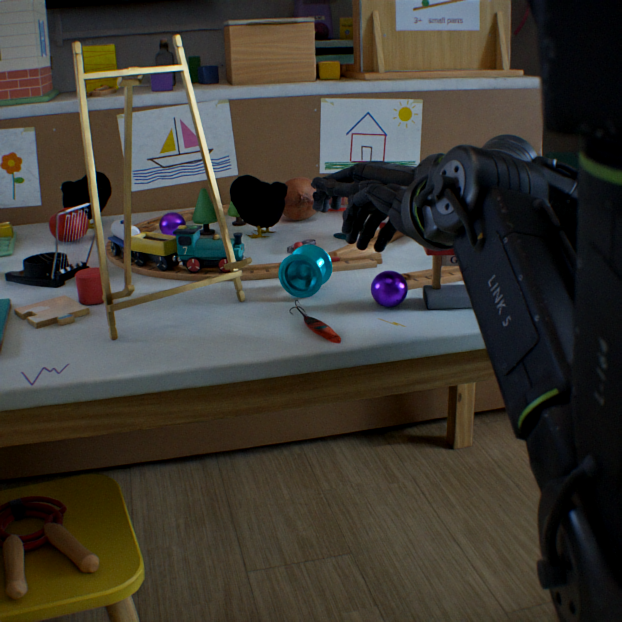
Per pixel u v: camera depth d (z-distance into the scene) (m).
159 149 1.403
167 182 1.428
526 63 3.503
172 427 1.599
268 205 1.173
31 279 1.012
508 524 1.403
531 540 1.352
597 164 0.242
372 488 1.544
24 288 1.001
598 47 0.211
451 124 1.524
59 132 1.349
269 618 1.192
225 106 1.406
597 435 0.312
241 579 1.286
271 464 1.646
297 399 0.839
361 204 0.718
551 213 0.505
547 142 3.665
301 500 1.512
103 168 1.390
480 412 1.833
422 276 0.957
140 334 0.828
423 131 1.515
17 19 1.287
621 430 0.283
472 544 1.353
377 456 1.662
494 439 1.708
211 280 0.877
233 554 1.353
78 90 0.773
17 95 1.331
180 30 3.078
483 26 1.557
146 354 0.774
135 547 0.891
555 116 0.230
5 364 0.759
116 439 1.578
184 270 1.018
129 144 0.860
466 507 1.464
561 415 0.403
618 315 0.268
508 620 1.159
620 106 0.214
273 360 0.759
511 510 1.445
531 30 3.453
